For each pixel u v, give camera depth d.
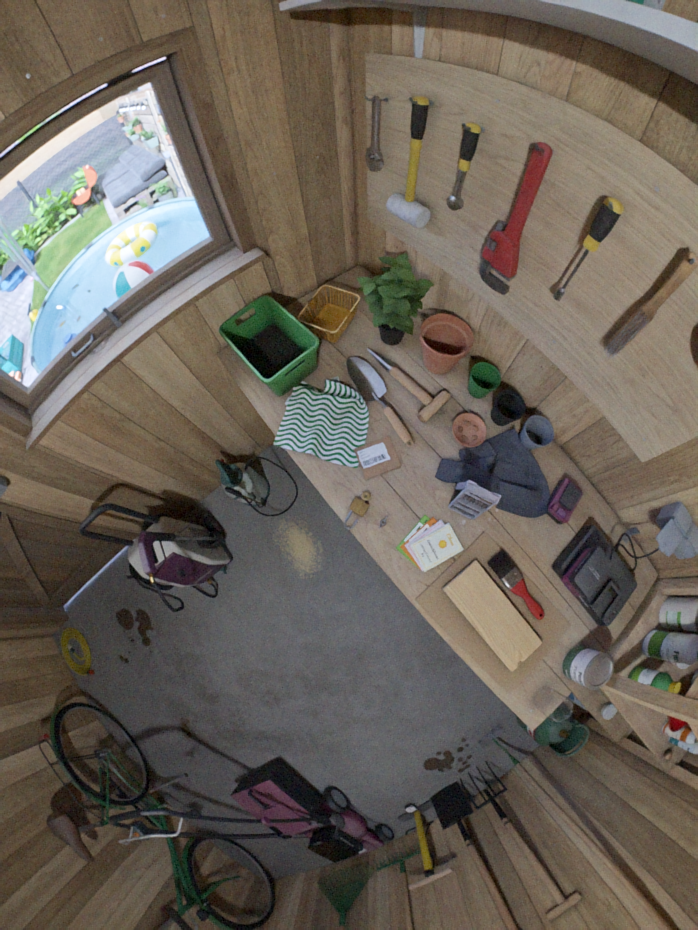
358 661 1.451
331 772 1.226
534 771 1.045
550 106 0.261
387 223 0.796
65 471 0.835
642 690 0.454
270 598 1.556
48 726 0.802
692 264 0.254
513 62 0.236
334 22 0.288
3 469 0.600
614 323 0.475
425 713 1.347
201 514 1.698
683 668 0.538
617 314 0.457
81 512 1.024
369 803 1.143
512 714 1.314
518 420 0.900
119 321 0.703
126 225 2.071
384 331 0.906
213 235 0.732
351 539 1.653
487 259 0.571
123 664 1.390
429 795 1.153
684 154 0.167
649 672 0.554
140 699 1.322
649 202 0.267
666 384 0.442
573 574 0.657
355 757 1.263
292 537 1.658
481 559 0.777
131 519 1.335
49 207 2.616
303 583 1.582
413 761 1.246
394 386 0.938
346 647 1.475
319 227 0.876
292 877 0.819
